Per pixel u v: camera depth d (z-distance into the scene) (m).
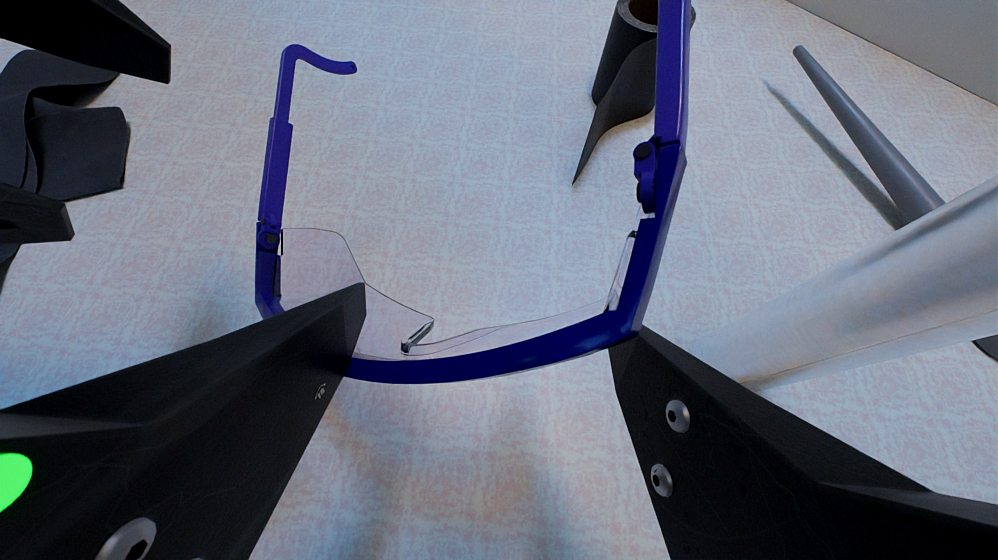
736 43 0.368
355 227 0.266
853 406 0.219
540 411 0.214
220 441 0.051
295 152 0.296
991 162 0.306
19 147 0.270
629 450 0.206
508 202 0.278
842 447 0.053
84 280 0.244
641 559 0.185
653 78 0.285
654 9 0.284
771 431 0.054
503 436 0.208
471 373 0.072
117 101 0.316
